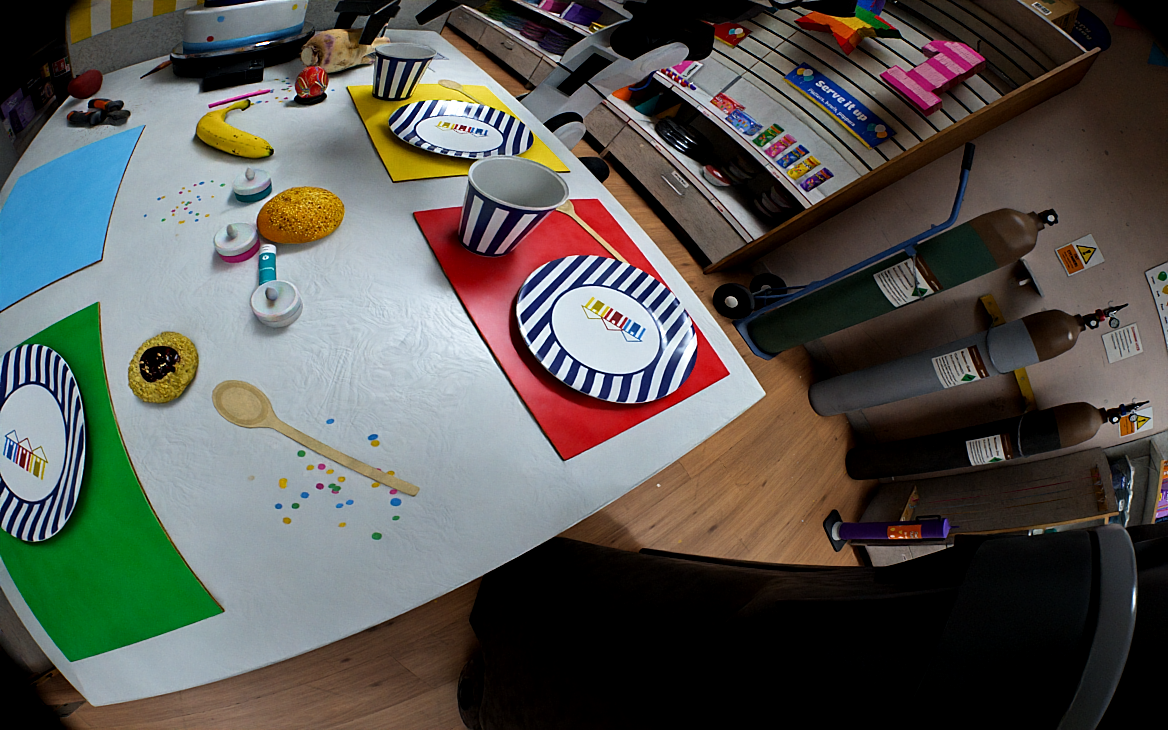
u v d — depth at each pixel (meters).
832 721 0.099
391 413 0.237
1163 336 0.438
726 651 0.208
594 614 0.424
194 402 0.168
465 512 0.234
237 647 0.109
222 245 0.189
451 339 0.279
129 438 0.130
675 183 1.569
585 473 0.287
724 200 1.494
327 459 0.205
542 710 0.302
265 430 0.190
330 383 0.224
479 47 1.870
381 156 0.303
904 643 0.120
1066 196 0.624
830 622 0.173
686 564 0.502
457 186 0.338
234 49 0.180
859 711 0.094
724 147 1.642
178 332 0.165
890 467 1.514
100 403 0.120
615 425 0.312
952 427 1.447
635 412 0.326
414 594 0.192
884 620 0.139
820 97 1.136
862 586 0.243
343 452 0.212
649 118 1.607
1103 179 0.437
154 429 0.145
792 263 1.773
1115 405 0.704
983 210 0.954
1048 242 0.789
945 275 0.948
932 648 0.103
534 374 0.296
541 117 0.654
